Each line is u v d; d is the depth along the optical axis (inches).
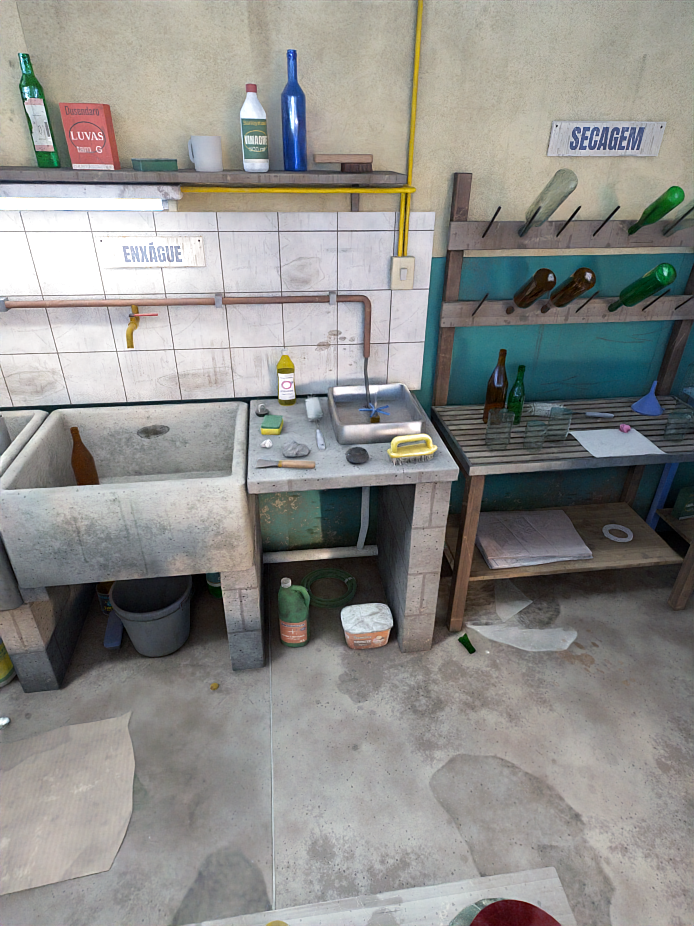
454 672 81.28
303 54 65.02
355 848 61.10
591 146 73.86
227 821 63.33
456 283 79.02
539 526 94.22
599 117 72.62
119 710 75.32
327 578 98.30
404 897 28.84
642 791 66.95
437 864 59.89
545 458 74.46
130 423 81.80
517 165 74.10
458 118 70.43
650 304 82.11
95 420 80.83
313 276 77.21
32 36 61.08
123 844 61.25
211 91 65.57
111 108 65.11
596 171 75.86
